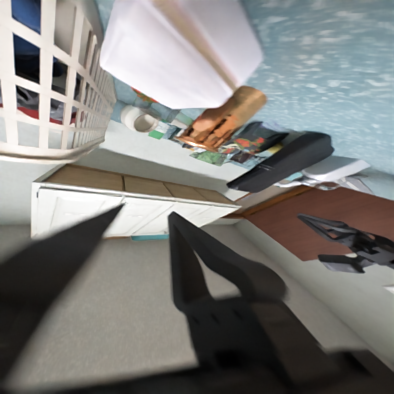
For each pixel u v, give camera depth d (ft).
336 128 0.504
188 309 0.184
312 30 0.228
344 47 0.236
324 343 3.178
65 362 1.805
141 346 2.169
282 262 5.474
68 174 1.860
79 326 2.149
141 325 2.406
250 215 6.731
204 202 2.574
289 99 0.432
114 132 1.859
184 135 0.582
